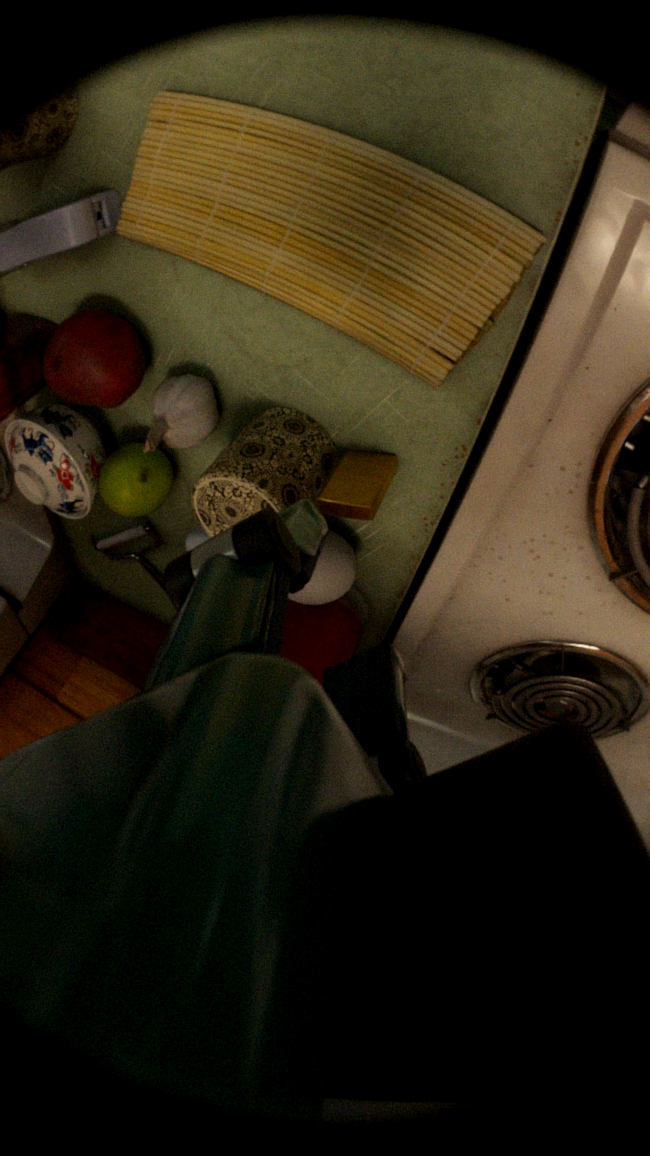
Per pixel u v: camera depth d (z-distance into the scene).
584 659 0.452
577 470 0.285
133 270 0.292
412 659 0.508
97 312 0.300
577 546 0.327
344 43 0.139
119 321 0.308
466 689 0.515
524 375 0.250
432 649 0.484
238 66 0.160
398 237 0.220
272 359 0.319
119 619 0.693
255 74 0.164
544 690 0.444
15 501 0.609
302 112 0.180
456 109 0.157
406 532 0.393
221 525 0.338
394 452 0.341
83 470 0.385
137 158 0.211
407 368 0.281
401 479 0.356
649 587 0.332
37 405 0.444
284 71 0.160
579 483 0.291
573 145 0.150
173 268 0.284
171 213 0.241
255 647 0.071
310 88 0.167
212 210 0.236
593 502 0.292
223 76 0.166
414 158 0.187
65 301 0.330
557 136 0.150
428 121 0.168
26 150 0.186
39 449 0.366
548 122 0.145
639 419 0.238
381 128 0.178
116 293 0.312
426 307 0.248
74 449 0.375
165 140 0.198
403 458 0.342
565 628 0.391
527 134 0.155
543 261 0.207
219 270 0.269
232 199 0.227
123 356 0.308
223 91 0.175
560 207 0.180
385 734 0.121
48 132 0.185
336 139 0.184
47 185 0.243
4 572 0.608
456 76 0.141
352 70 0.153
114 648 0.665
